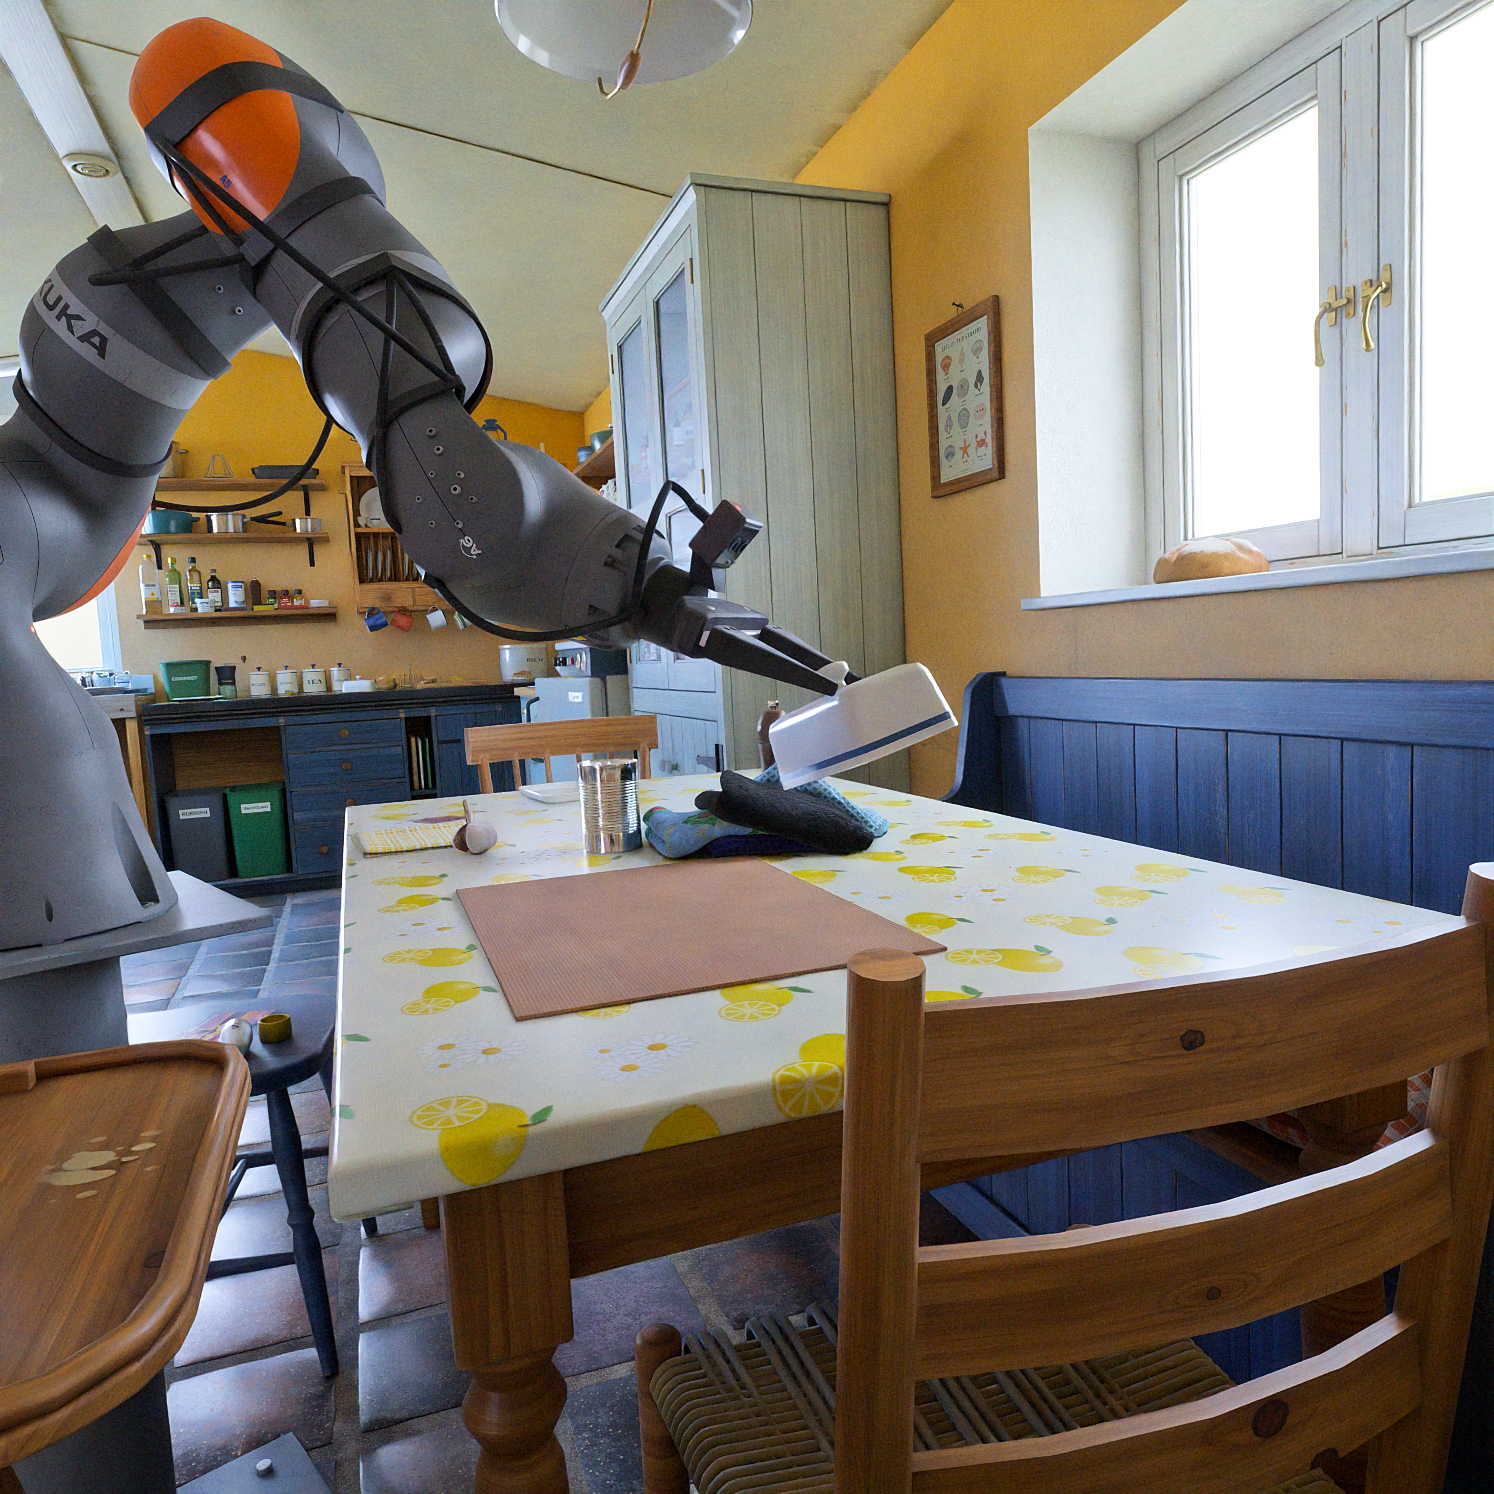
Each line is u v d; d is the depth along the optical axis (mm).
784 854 1270
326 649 5448
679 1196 676
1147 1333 497
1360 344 1695
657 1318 1638
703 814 1296
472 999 781
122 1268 468
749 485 2473
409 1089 621
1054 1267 484
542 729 2214
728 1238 689
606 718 2256
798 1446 757
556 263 3798
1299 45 1755
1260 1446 543
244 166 776
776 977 791
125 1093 666
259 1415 1469
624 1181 663
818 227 2489
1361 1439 573
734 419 2450
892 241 2545
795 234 2471
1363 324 1639
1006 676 2204
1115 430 2146
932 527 2478
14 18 2559
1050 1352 488
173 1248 460
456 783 5148
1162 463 2122
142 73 782
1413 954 510
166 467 4961
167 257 877
